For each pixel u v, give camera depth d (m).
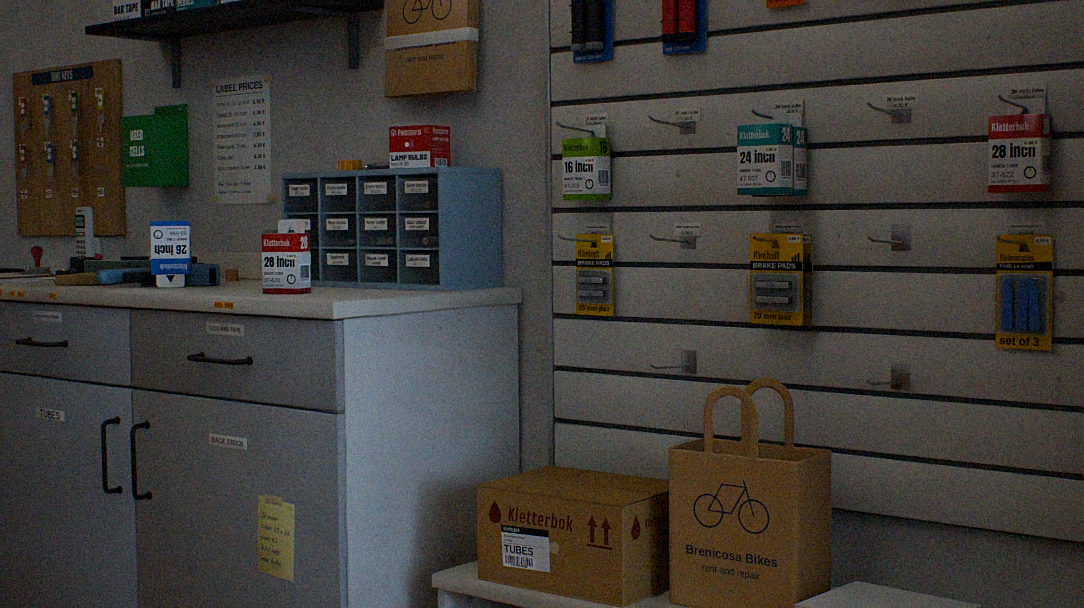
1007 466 2.106
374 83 2.959
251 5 2.894
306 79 3.096
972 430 2.129
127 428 2.759
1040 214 2.045
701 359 2.436
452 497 2.592
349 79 3.008
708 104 2.399
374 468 2.434
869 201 2.217
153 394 2.697
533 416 2.727
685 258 2.446
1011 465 2.093
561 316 2.642
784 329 2.338
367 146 2.983
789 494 2.080
